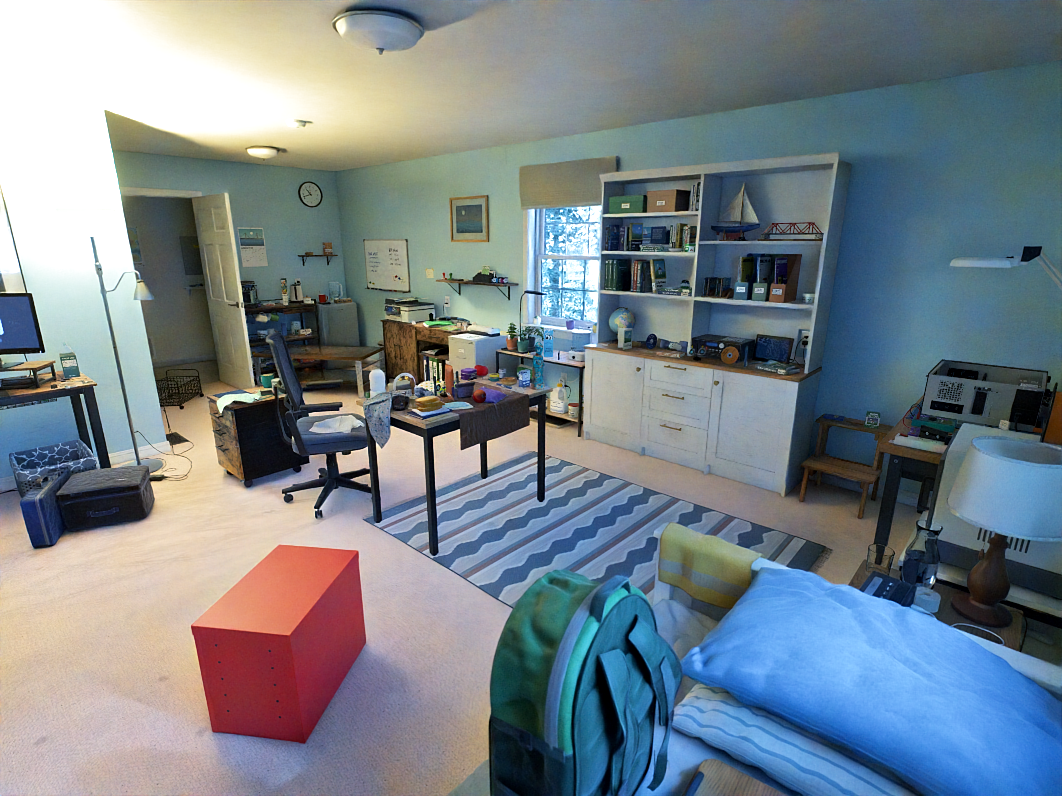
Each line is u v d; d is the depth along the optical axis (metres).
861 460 3.674
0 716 1.955
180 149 5.425
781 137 3.601
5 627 2.404
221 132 4.566
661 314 4.409
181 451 4.408
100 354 3.977
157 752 1.818
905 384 3.420
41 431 3.816
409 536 3.137
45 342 3.743
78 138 3.672
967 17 2.199
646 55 2.655
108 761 1.787
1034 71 2.779
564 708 0.817
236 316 5.845
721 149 3.868
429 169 5.924
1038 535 1.358
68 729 1.904
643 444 4.266
